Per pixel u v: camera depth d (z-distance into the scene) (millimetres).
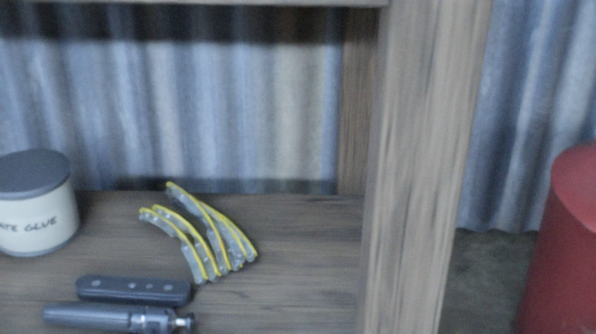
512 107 1218
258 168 1295
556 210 770
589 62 1162
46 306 809
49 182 904
